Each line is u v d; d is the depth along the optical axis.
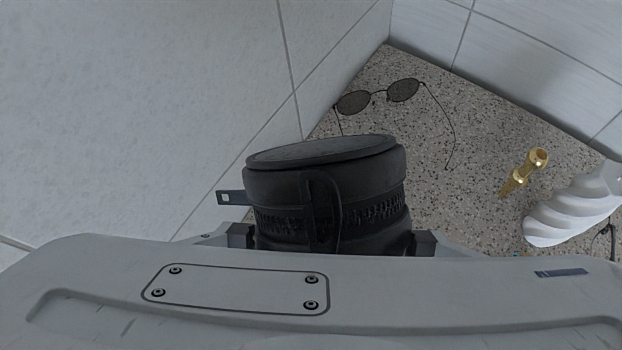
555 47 0.350
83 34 0.139
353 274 0.089
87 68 0.151
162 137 0.226
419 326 0.066
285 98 0.347
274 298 0.078
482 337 0.064
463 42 0.443
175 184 0.265
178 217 0.291
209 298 0.076
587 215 0.248
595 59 0.321
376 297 0.078
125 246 0.101
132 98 0.186
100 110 0.171
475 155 0.408
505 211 0.371
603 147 0.402
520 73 0.417
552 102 0.414
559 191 0.281
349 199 0.125
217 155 0.296
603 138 0.391
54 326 0.062
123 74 0.172
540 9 0.326
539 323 0.064
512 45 0.392
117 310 0.072
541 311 0.067
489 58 0.434
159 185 0.248
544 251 0.343
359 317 0.070
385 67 0.487
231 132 0.296
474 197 0.384
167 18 0.177
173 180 0.260
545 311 0.067
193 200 0.298
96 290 0.075
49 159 0.156
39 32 0.120
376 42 0.491
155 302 0.073
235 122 0.293
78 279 0.079
